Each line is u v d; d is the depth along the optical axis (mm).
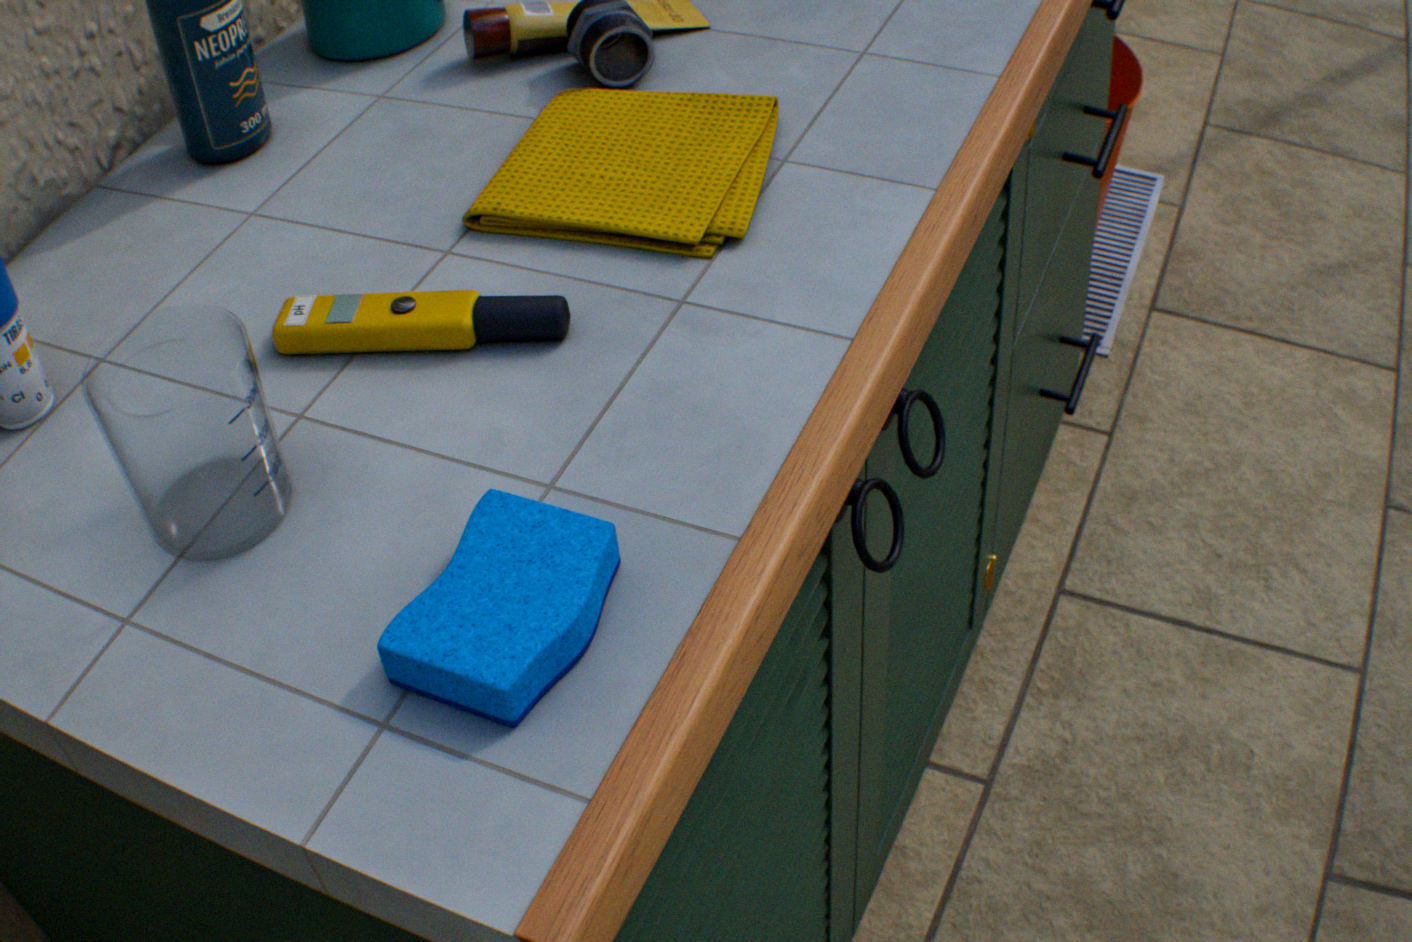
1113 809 1537
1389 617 1687
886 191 850
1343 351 2049
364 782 577
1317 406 1968
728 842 853
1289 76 2647
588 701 600
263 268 841
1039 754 1598
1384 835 1468
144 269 854
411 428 728
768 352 751
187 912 770
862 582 994
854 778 1150
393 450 718
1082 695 1651
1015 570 1795
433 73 998
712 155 868
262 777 581
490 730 592
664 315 779
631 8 942
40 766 712
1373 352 2044
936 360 1062
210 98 896
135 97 965
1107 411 1988
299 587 656
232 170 928
